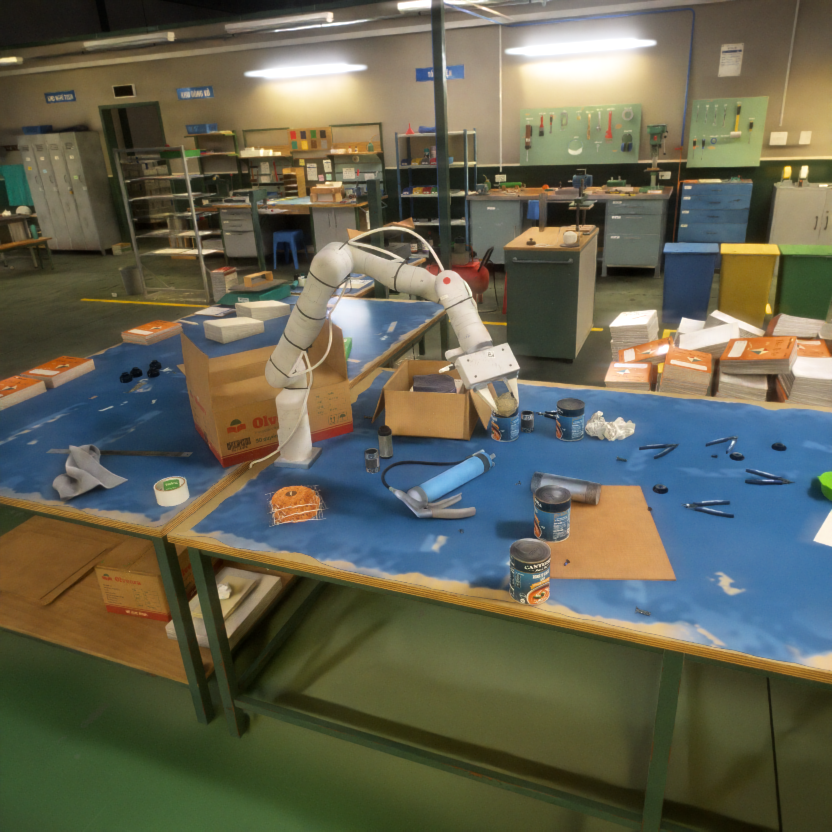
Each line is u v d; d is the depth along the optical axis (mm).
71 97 10154
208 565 1866
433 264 6634
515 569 1449
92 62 9742
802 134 6982
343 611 2632
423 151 8537
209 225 10071
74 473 2043
